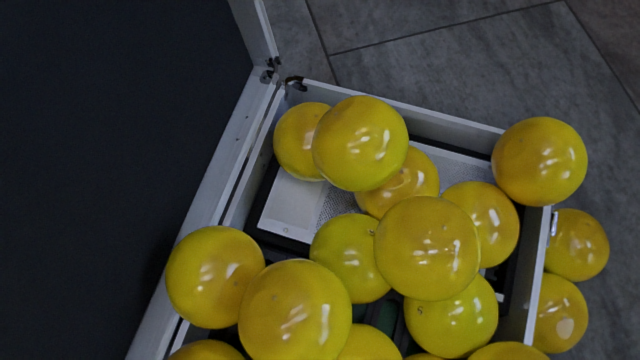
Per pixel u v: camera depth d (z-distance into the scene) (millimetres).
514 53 525
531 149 306
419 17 551
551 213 344
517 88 505
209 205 344
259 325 239
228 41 337
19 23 165
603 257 365
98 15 205
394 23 549
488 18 548
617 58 518
